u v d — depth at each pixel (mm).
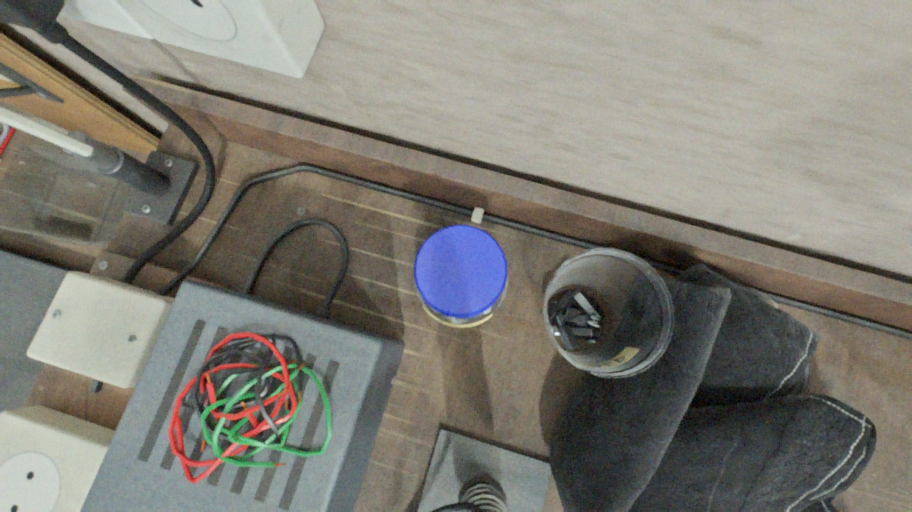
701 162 256
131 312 312
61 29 220
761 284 351
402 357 354
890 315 334
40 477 293
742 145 230
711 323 252
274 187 389
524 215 358
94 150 307
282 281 369
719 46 174
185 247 377
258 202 386
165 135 402
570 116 250
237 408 246
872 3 140
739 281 360
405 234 378
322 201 386
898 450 334
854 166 220
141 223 383
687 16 165
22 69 380
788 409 275
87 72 410
